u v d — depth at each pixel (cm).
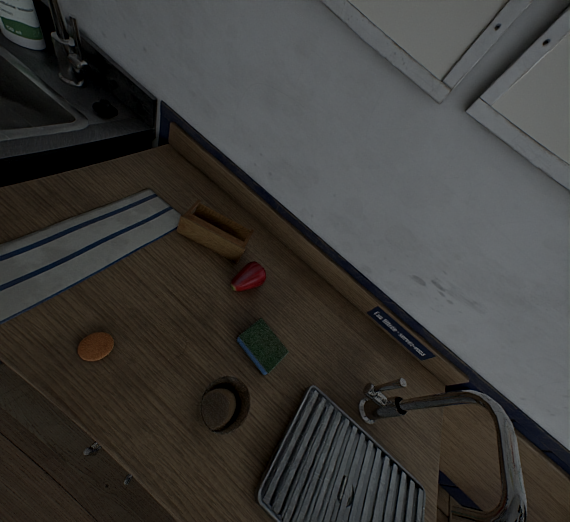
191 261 61.8
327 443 51.4
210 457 44.5
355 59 46.8
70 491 98.1
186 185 73.5
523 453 73.3
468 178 47.7
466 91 42.0
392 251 63.1
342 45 46.7
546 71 36.6
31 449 99.4
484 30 37.0
